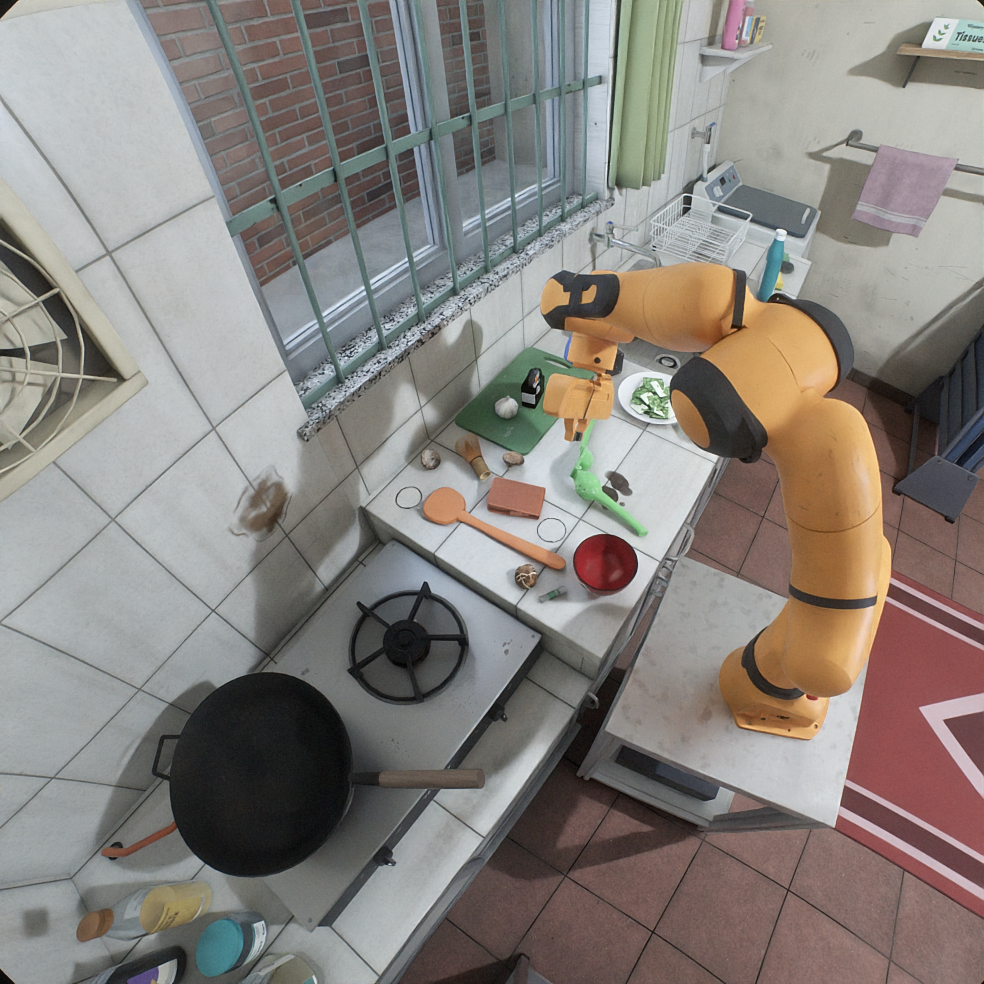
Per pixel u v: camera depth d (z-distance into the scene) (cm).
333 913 69.4
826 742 76.3
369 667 92.4
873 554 47.0
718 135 197.8
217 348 65.1
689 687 85.5
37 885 70.2
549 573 98.3
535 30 83.5
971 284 174.2
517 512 105.2
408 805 77.1
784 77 166.8
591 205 135.7
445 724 85.7
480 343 121.0
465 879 110.0
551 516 106.2
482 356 124.3
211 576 81.8
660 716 82.9
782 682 69.1
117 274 48.6
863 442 41.2
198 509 74.0
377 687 90.0
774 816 84.0
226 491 77.6
